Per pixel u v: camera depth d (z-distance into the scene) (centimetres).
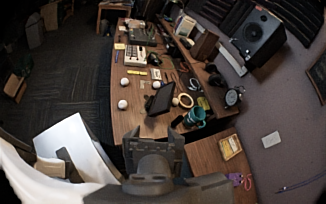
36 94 75.6
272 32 24.1
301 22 15.2
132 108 52.4
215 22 67.7
